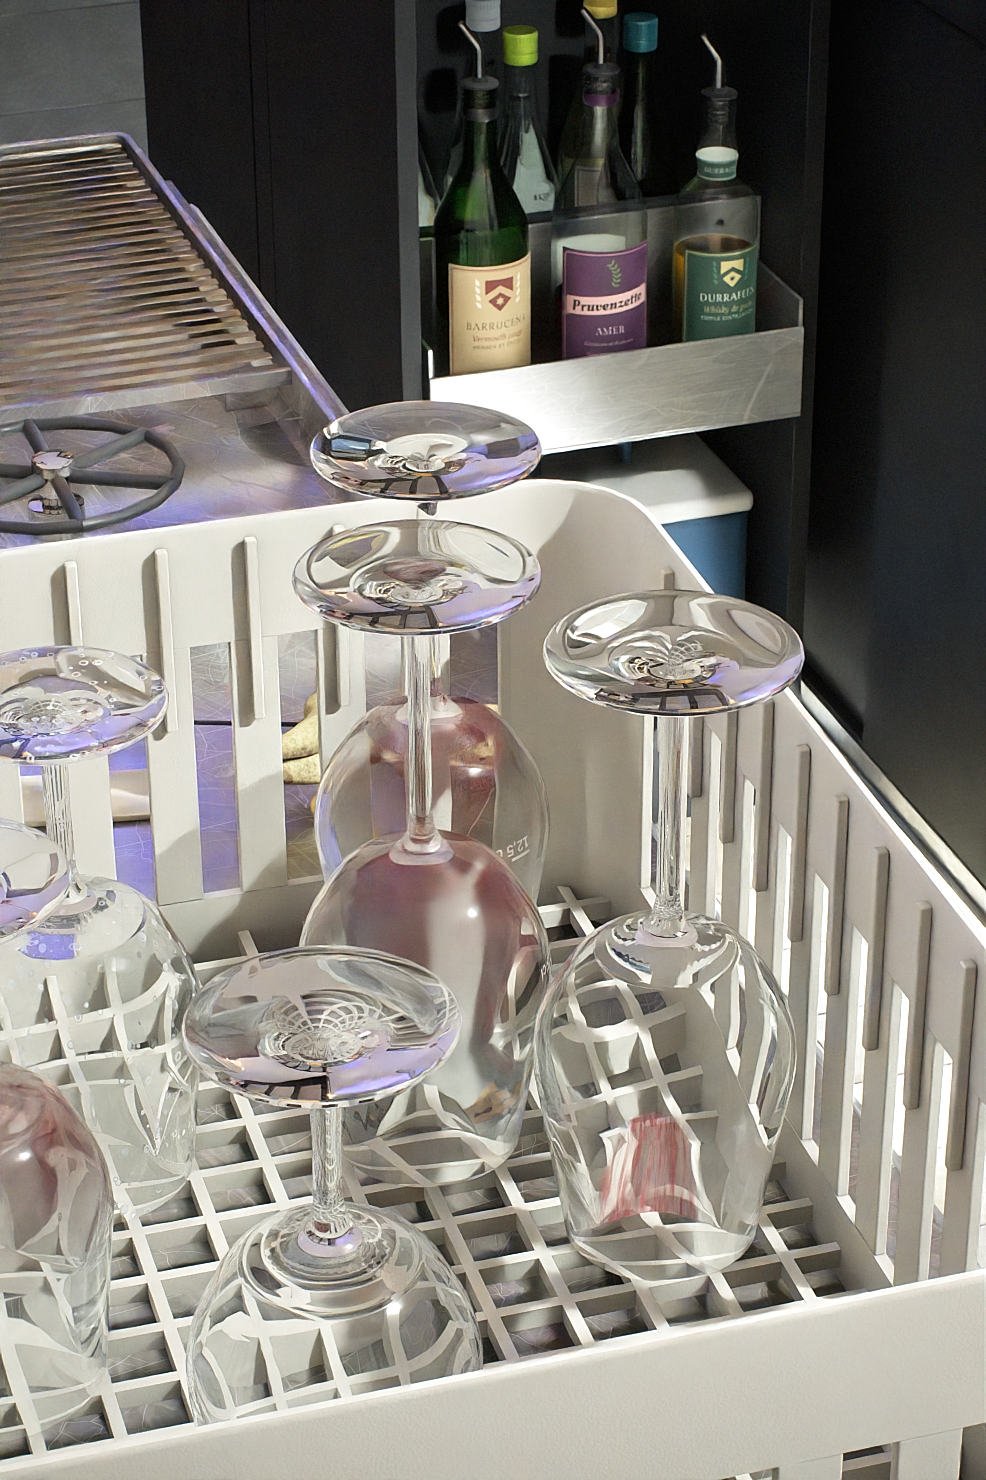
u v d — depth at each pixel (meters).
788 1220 1.080
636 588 1.162
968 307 2.758
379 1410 0.755
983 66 2.659
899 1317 0.787
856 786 0.987
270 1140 1.131
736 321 2.968
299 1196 1.105
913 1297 0.786
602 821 1.225
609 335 2.927
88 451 1.526
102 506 1.548
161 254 1.745
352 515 1.154
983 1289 0.791
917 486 2.914
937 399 2.845
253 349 1.638
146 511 1.482
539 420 2.930
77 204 1.809
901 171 2.838
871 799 0.980
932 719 2.966
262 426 1.624
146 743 1.174
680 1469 0.790
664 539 1.129
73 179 1.843
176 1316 1.052
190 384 1.595
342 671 1.177
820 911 1.040
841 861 1.002
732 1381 0.782
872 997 0.990
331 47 2.917
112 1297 1.046
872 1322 0.786
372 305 2.928
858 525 3.098
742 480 3.184
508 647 1.197
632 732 1.192
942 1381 0.801
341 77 2.903
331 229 3.018
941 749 2.958
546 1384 0.765
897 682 3.026
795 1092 1.080
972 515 2.817
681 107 3.175
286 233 3.177
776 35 2.929
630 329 2.934
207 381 1.597
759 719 1.047
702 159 2.915
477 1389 0.760
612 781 1.213
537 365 2.904
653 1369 0.773
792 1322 0.778
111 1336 1.025
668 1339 0.771
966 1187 0.948
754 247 2.950
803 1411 0.793
